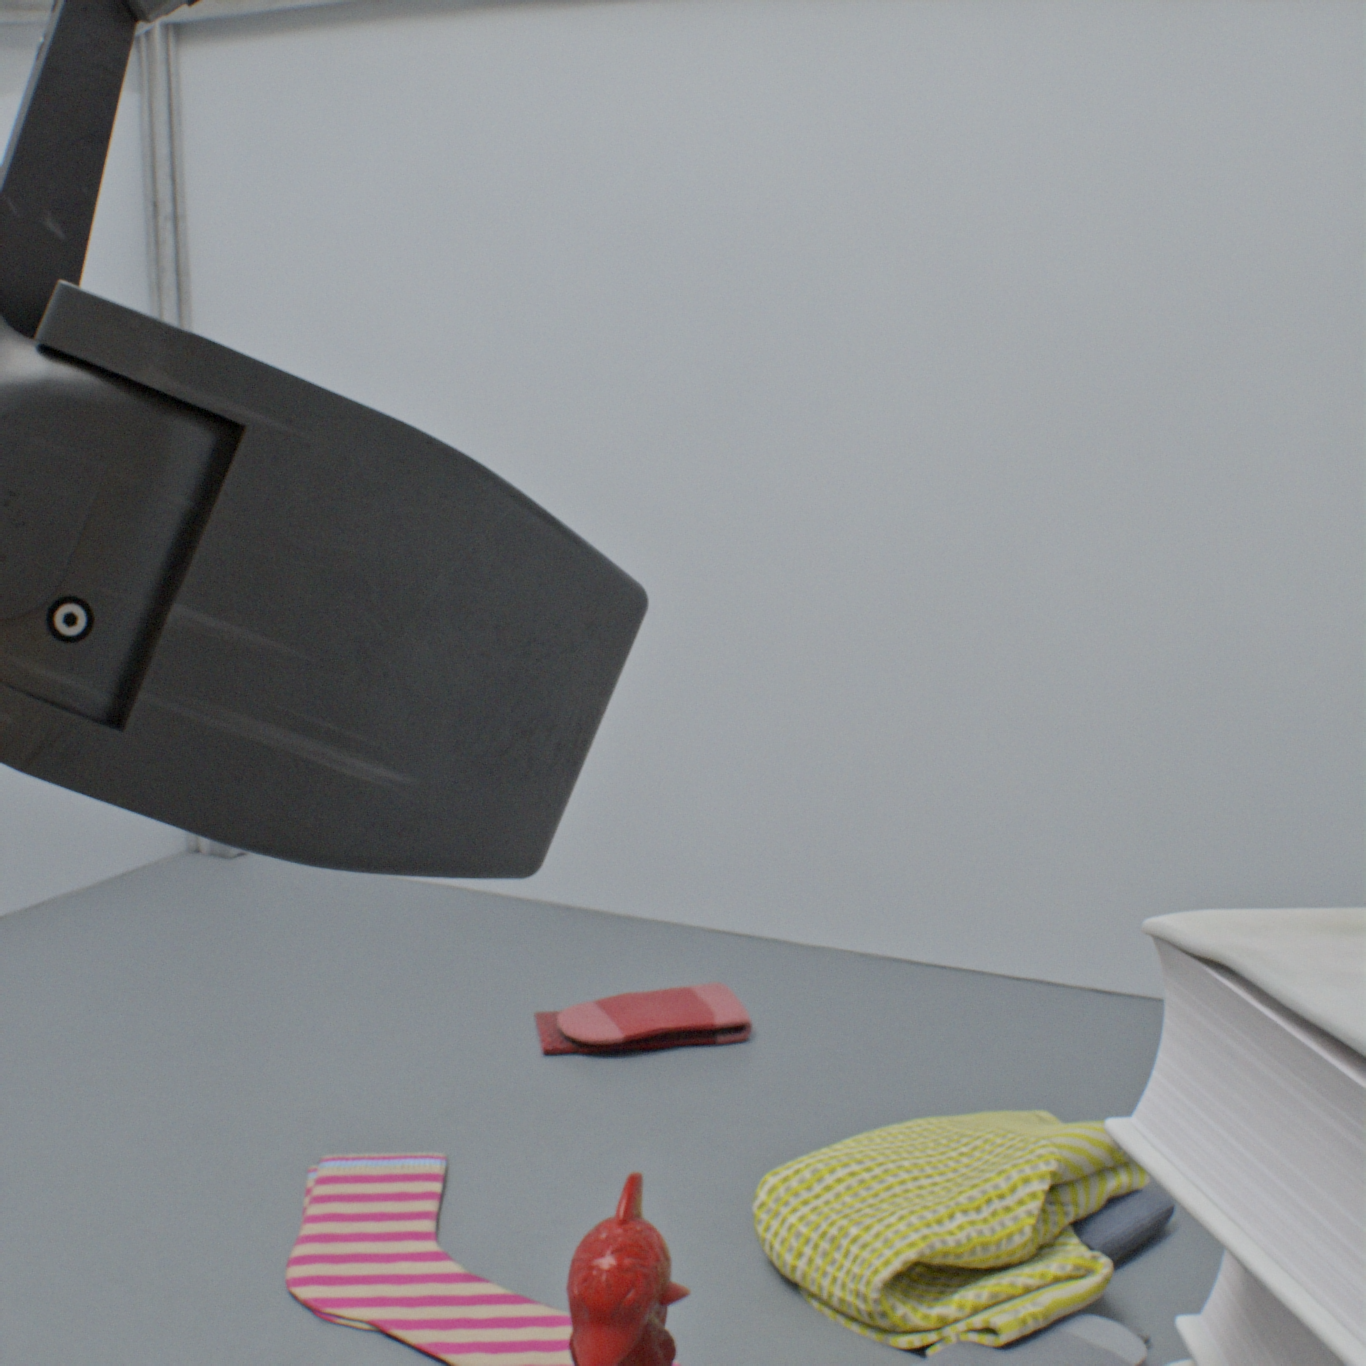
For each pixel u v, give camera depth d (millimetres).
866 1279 908
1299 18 1137
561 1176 1081
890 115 1268
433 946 1419
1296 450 1182
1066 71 1209
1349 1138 587
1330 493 1177
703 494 1378
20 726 409
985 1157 977
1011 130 1232
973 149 1246
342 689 426
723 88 1320
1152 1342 899
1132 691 1256
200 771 420
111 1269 990
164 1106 1175
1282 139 1154
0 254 440
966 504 1289
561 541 440
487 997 1326
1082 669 1270
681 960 1379
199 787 420
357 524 422
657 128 1348
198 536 416
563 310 1406
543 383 1424
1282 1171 622
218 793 422
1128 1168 1006
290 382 414
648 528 1403
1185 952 674
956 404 1280
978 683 1305
